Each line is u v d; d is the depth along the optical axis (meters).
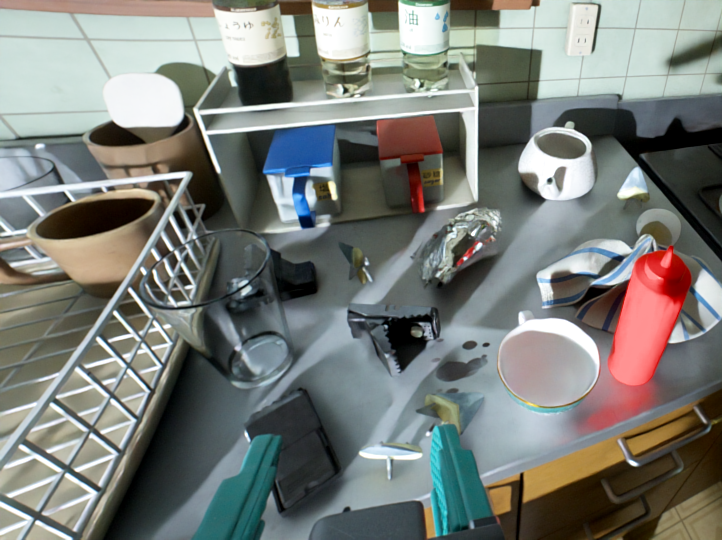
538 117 0.831
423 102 0.583
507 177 0.751
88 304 0.418
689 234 0.703
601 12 0.794
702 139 1.078
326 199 0.566
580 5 0.751
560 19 0.767
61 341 0.387
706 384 0.480
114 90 0.472
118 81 0.472
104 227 0.419
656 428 0.514
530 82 0.806
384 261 0.550
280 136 0.571
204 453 0.334
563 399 0.432
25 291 0.403
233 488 0.147
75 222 0.398
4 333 0.388
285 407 0.324
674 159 0.890
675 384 0.475
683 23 0.887
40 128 0.503
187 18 0.509
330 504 0.320
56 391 0.267
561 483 0.486
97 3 0.450
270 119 0.487
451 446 0.197
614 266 0.578
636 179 0.723
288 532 0.303
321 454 0.334
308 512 0.314
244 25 0.436
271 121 0.484
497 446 0.386
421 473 0.352
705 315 0.565
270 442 0.171
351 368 0.420
